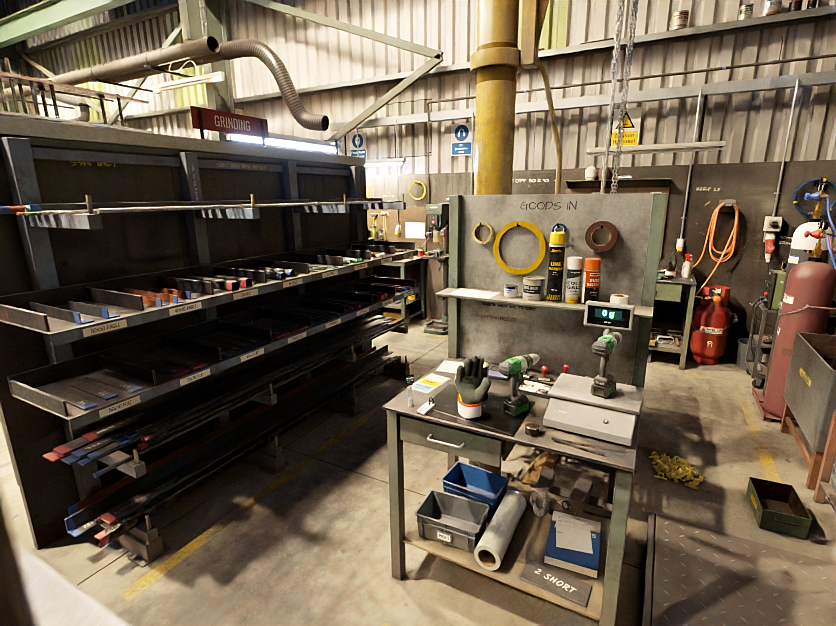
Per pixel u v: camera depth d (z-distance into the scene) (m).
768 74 4.290
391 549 2.045
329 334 3.913
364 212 4.402
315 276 3.005
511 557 1.922
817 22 4.084
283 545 2.281
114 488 2.448
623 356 2.010
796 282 3.236
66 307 2.128
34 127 2.062
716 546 2.189
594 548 1.914
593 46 4.750
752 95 4.407
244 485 2.758
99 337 2.407
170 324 2.754
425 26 5.769
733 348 4.748
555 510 2.205
